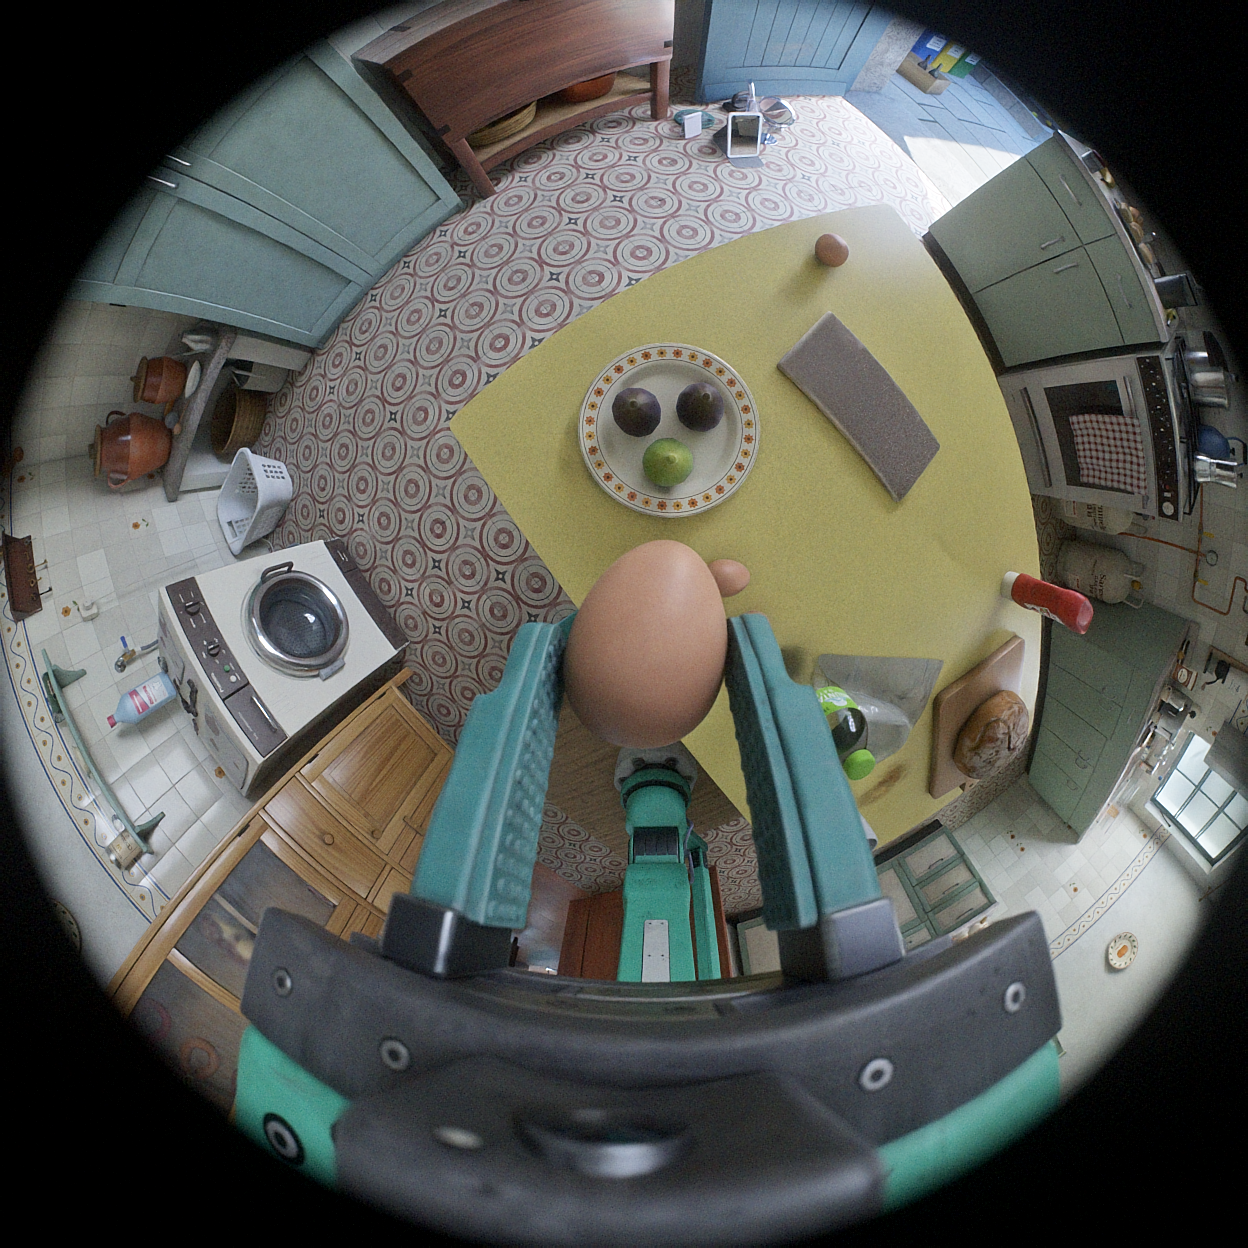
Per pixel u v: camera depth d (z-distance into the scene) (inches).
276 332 22.74
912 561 14.69
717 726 18.34
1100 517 24.18
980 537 13.83
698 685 2.87
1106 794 23.62
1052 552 39.59
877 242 8.66
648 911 13.12
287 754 32.54
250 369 26.01
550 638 3.33
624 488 13.75
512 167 23.19
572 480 14.31
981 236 13.39
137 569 17.04
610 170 24.36
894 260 8.94
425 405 38.61
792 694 2.51
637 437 13.36
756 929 71.71
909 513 13.87
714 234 28.88
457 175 22.73
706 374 12.01
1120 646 23.26
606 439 13.26
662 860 17.24
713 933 18.26
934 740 18.44
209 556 32.29
